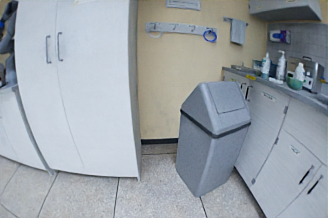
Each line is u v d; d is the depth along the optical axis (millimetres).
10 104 581
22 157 778
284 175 528
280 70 821
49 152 827
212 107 675
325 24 368
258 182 746
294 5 478
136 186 1001
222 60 1266
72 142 812
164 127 1488
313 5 340
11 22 376
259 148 796
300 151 448
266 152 721
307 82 567
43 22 478
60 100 688
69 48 584
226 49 1223
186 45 1176
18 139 701
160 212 790
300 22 637
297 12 539
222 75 1329
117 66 666
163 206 839
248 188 916
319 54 543
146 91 1308
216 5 1032
